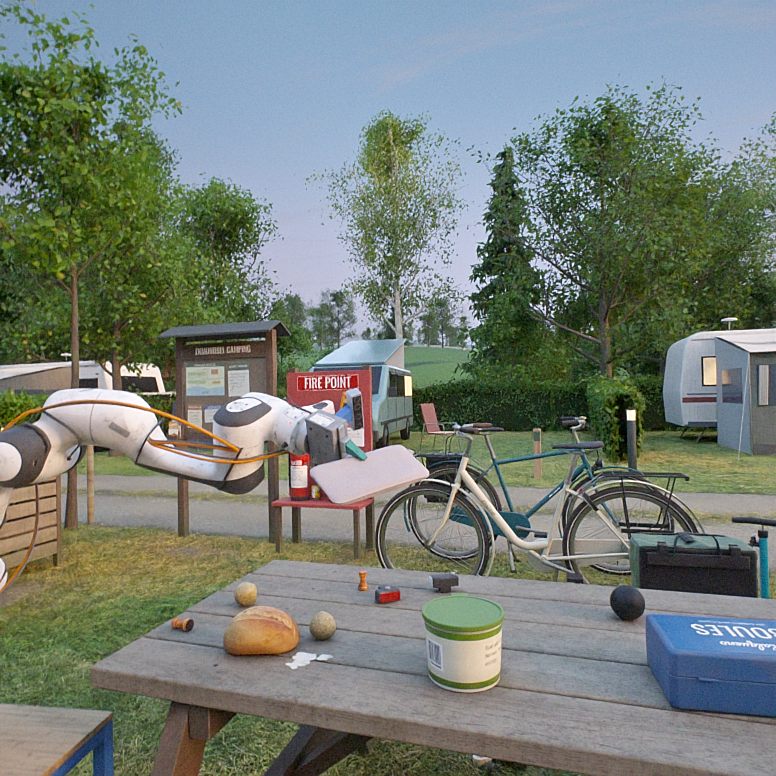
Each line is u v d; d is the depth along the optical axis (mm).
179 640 1174
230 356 4893
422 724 862
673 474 2957
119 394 1059
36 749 1118
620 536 3088
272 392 4760
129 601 3379
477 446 12926
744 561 1511
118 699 2323
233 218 21644
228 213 21334
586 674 994
